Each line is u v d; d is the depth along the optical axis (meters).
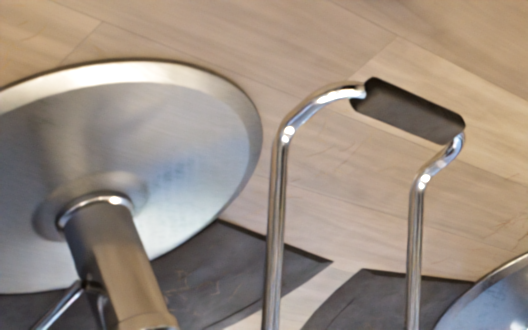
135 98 1.828
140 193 1.979
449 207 2.592
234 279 2.443
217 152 2.024
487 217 2.706
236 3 1.787
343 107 2.121
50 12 1.647
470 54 2.149
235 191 2.161
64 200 1.909
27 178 1.855
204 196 2.114
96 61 1.761
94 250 1.887
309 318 2.752
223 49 1.860
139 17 1.727
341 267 2.613
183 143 1.955
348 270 2.638
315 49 1.954
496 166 2.528
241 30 1.841
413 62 2.097
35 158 1.829
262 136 2.075
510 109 2.362
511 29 2.138
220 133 1.988
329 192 2.336
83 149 1.855
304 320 2.750
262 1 1.807
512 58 2.216
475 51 2.148
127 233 1.915
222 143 2.012
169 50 1.811
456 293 2.954
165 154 1.951
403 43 2.039
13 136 1.781
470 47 2.131
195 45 1.826
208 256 2.327
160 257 2.263
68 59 1.737
